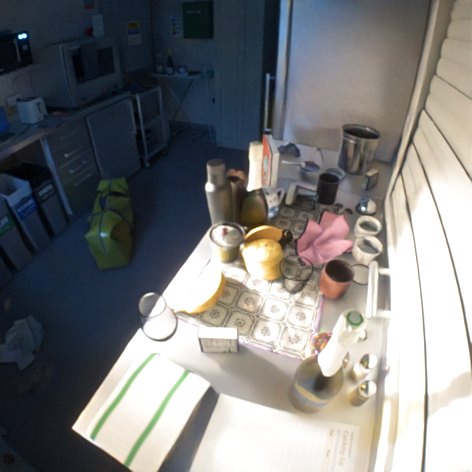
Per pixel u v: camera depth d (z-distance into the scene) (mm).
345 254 855
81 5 2218
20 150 1973
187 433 439
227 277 772
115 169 2596
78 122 2034
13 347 1256
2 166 1952
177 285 743
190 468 383
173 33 3280
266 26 2608
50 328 1434
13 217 1733
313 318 669
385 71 1162
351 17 1081
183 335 621
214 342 558
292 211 1025
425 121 751
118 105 2414
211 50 3273
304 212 1023
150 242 2126
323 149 1474
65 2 2035
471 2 476
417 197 712
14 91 1883
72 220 2269
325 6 1090
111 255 1797
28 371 1178
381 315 589
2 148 1488
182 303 695
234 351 586
